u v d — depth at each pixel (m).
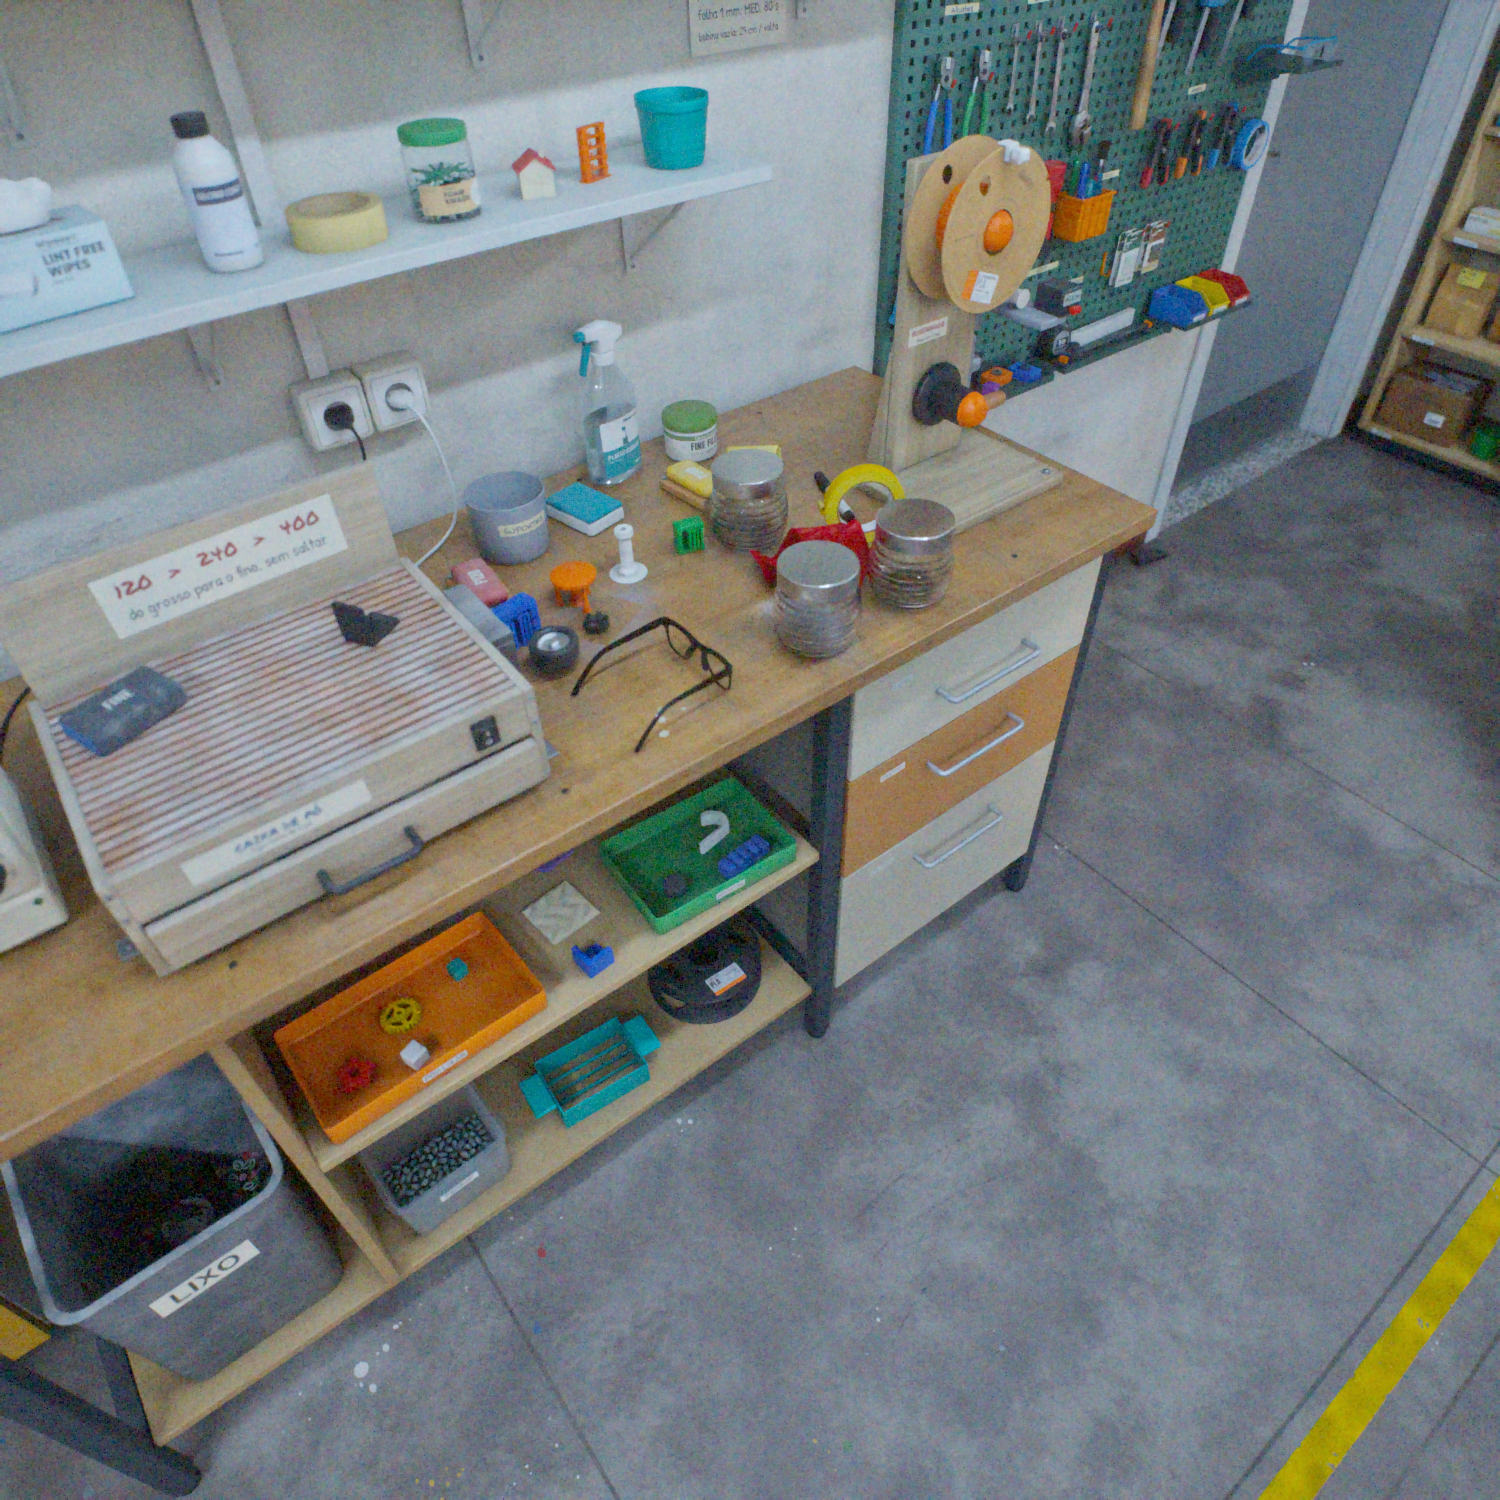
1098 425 2.554
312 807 0.932
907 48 1.573
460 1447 1.412
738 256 1.619
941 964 1.984
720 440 1.669
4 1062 0.868
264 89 1.110
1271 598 2.839
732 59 1.430
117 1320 1.134
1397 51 2.671
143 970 0.936
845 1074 1.820
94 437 1.193
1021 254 1.330
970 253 1.270
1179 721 2.477
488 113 1.269
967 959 1.992
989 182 1.227
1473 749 2.387
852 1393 1.454
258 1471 1.392
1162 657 2.657
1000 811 1.744
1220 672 2.609
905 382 1.445
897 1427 1.422
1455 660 2.628
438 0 1.166
